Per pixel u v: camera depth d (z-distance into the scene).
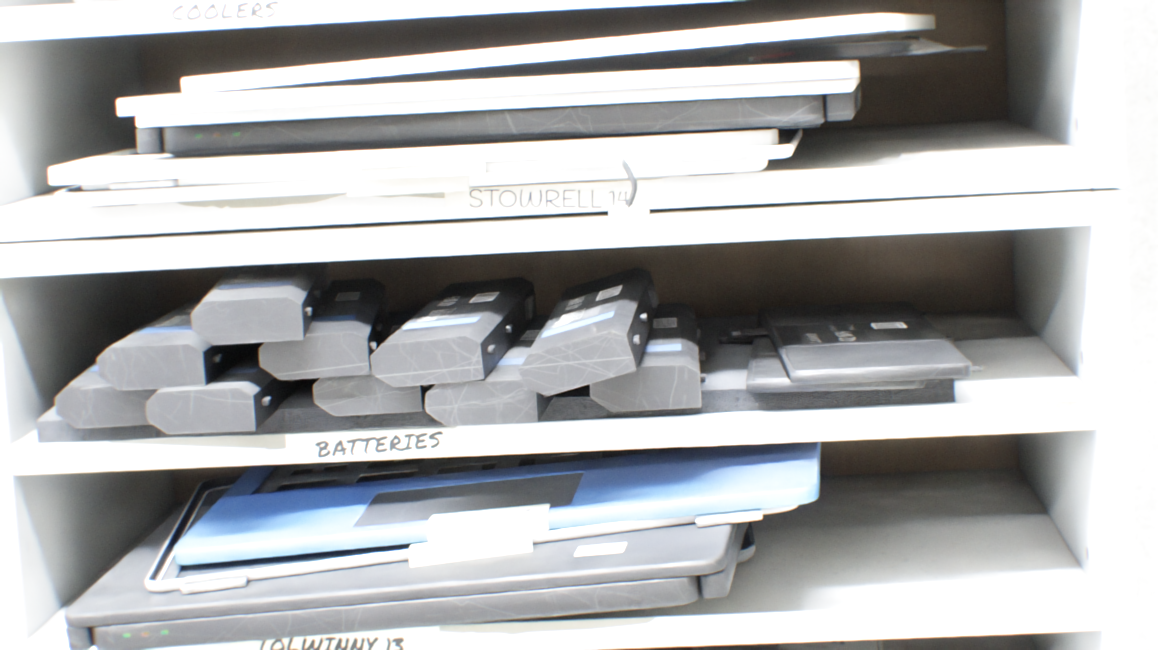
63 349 1.293
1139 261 1.482
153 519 1.473
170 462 1.187
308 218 1.165
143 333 1.177
